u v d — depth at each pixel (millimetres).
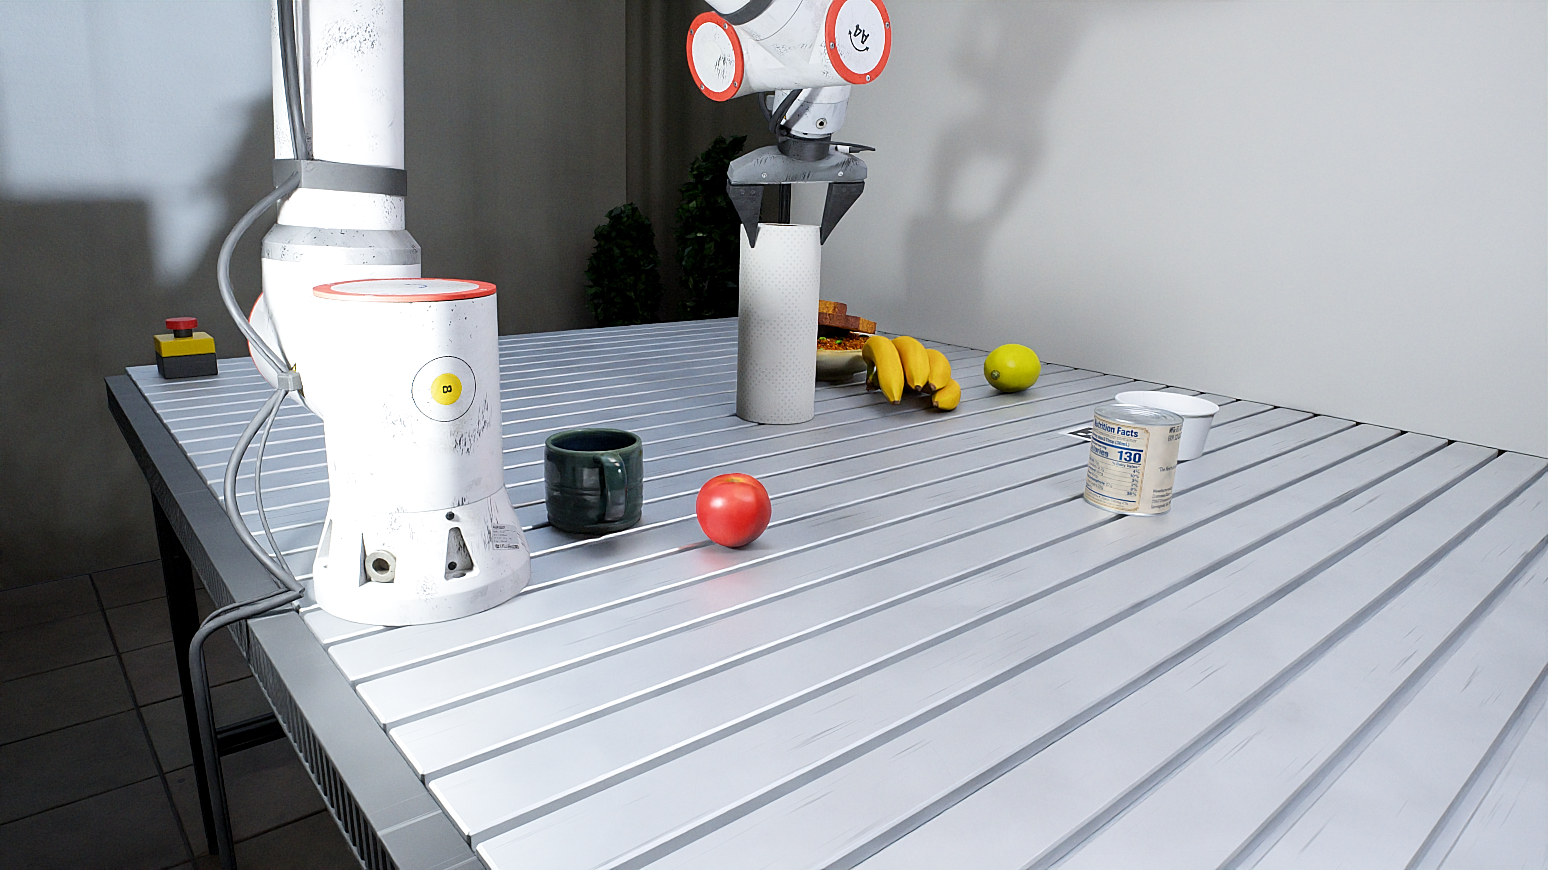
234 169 2649
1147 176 1452
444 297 575
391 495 592
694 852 403
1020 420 1224
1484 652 607
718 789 447
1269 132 1304
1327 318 1281
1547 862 407
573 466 747
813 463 988
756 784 452
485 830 415
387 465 586
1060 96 1547
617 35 3364
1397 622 650
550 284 3404
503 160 3182
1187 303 1432
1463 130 1128
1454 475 1024
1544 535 837
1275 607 669
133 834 1587
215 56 2555
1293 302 1313
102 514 2610
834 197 1076
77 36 2340
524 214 3277
